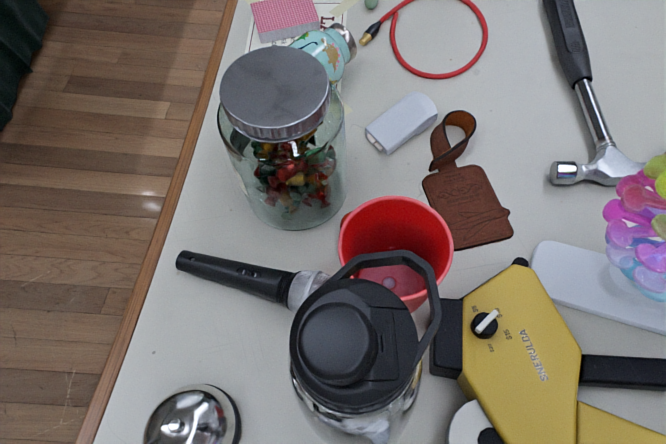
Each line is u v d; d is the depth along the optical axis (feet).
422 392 1.599
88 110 6.312
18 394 4.699
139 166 5.876
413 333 0.949
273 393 1.619
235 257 1.862
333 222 1.915
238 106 1.470
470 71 2.253
